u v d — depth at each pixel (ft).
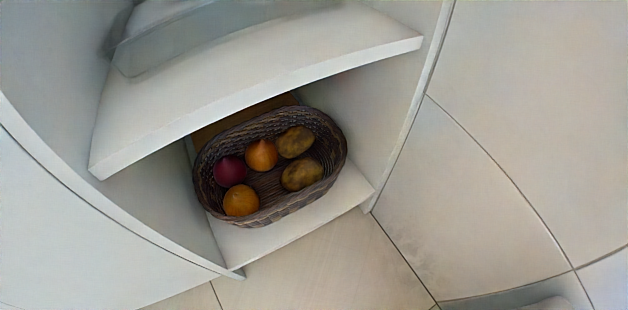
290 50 0.649
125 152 0.467
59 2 0.329
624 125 0.228
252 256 1.388
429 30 0.698
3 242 0.252
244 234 1.472
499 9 0.467
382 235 1.897
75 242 0.478
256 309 1.555
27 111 0.225
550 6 0.318
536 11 0.365
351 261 1.781
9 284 0.306
